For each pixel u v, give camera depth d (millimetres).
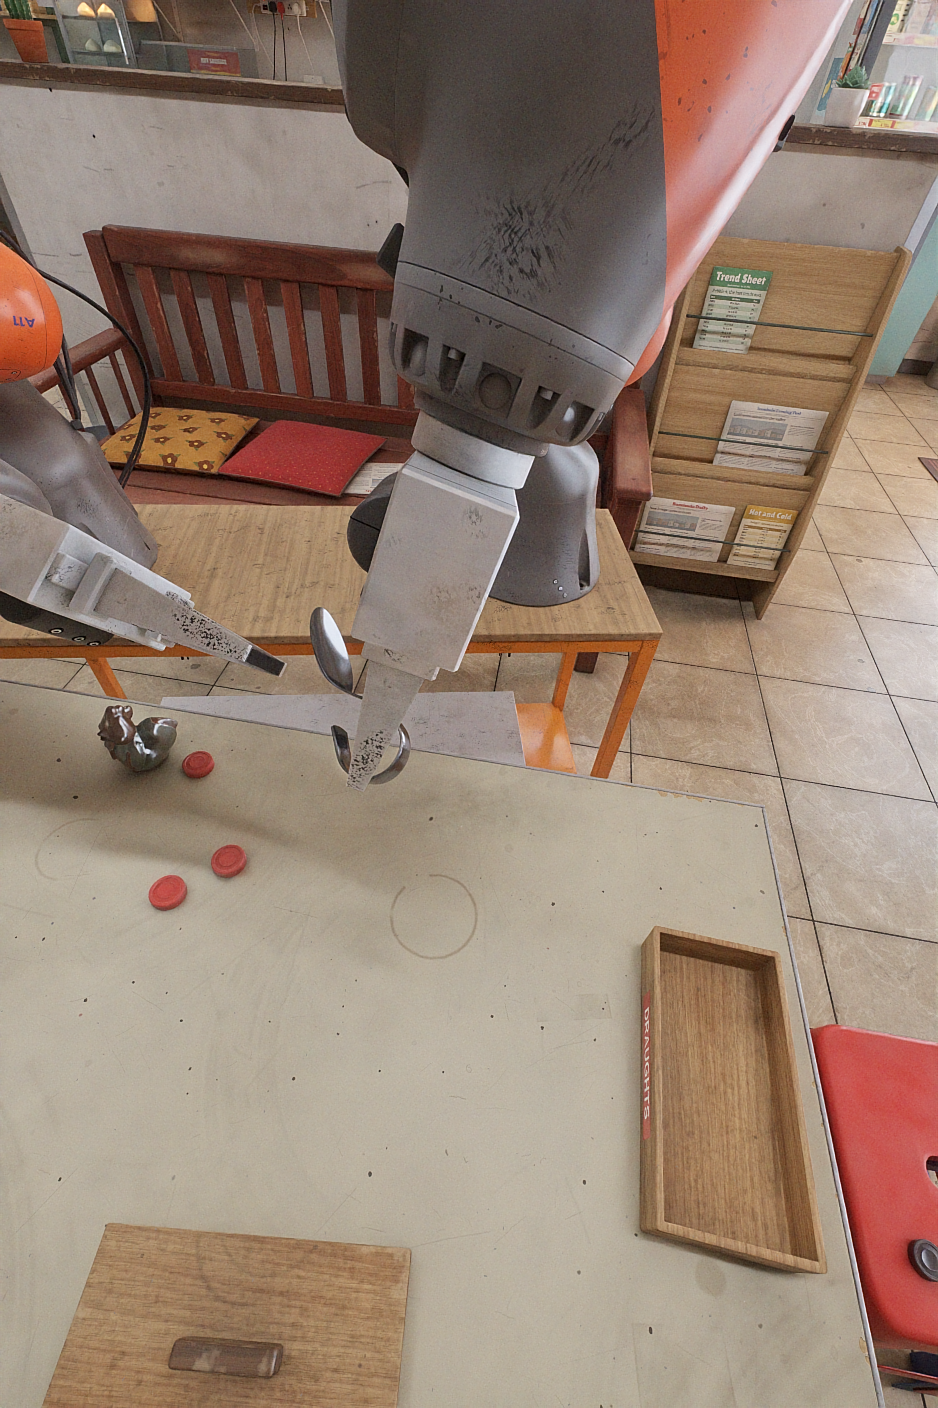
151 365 2070
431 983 511
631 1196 422
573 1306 383
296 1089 454
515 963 526
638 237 194
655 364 1841
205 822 604
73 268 1920
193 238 1737
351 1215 407
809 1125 455
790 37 171
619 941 544
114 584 343
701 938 506
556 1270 394
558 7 160
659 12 160
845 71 2781
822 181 1491
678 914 564
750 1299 389
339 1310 369
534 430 233
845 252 1523
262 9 3110
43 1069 455
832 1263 403
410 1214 409
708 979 520
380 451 1983
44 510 414
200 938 527
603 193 184
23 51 1584
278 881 566
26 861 566
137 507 1083
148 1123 436
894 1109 674
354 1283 378
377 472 1879
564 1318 379
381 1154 430
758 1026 496
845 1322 384
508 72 171
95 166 1717
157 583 408
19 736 665
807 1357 373
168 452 1788
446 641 250
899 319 3465
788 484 1819
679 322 1614
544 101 172
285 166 1646
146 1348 355
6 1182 410
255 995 498
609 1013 502
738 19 164
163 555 988
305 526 1069
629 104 171
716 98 174
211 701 1363
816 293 1592
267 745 674
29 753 650
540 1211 414
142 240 1761
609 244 193
